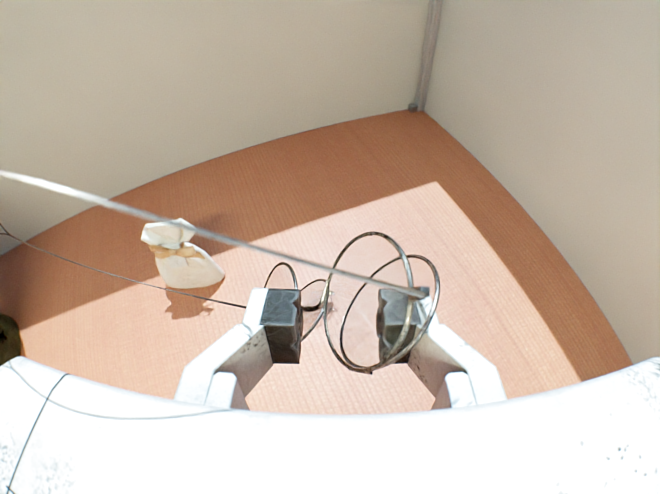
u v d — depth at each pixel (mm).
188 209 571
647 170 289
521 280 480
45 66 324
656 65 207
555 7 312
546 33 357
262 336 85
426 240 528
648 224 311
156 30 397
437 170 631
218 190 599
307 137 693
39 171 452
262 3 441
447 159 654
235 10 433
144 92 472
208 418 52
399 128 717
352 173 622
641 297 344
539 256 507
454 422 51
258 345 84
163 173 623
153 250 385
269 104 615
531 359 401
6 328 364
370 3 509
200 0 391
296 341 92
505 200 586
